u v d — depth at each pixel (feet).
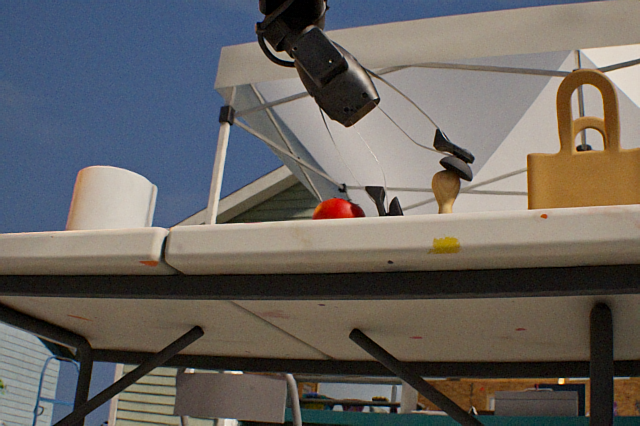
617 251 1.971
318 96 2.589
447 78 11.931
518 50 8.080
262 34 2.684
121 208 4.565
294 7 2.577
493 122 13.702
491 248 2.089
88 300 3.209
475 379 48.158
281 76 9.128
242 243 2.388
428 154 13.527
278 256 2.331
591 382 2.304
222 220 28.800
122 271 2.645
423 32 8.626
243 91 10.262
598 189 3.451
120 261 2.558
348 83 2.550
